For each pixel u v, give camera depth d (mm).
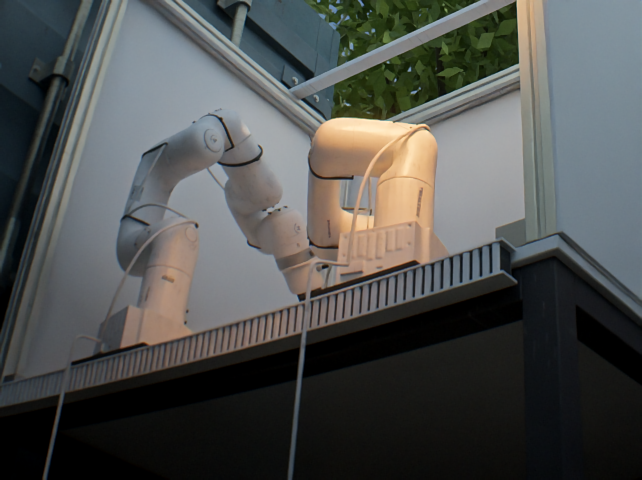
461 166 2423
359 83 6494
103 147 1981
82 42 2371
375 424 1416
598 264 1094
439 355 1230
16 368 1537
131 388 1290
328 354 1142
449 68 5537
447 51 5325
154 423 1464
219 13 2895
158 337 1408
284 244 1805
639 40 1576
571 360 977
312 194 1406
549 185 1093
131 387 1287
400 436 1452
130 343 1379
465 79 5775
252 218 1858
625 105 1388
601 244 1119
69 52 2191
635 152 1346
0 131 2044
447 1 5963
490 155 2388
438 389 1311
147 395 1281
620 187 1244
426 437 1452
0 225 1914
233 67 2438
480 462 1537
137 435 1513
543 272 1037
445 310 1082
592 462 1539
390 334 1106
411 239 1197
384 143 1360
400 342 1110
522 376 1276
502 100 2480
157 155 1717
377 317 1095
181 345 1242
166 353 1249
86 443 1568
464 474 1585
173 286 1502
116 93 2076
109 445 1565
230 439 1496
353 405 1362
